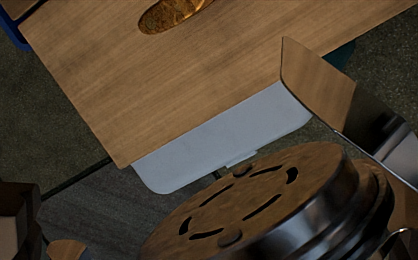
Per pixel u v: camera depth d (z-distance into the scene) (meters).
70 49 0.550
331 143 0.139
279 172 0.139
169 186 1.303
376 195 0.126
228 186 0.149
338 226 0.117
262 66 0.488
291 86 0.106
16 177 1.959
